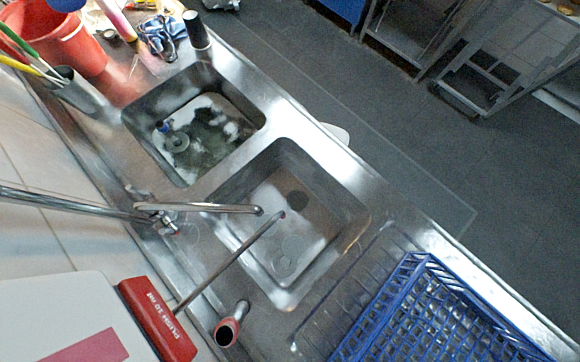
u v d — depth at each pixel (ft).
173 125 3.023
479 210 5.153
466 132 5.853
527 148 5.712
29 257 0.948
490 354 1.810
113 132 2.438
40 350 0.454
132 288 0.793
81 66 2.503
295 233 2.886
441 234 2.102
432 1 6.492
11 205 1.067
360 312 1.901
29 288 0.524
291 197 3.034
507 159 5.601
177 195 2.207
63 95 2.201
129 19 3.028
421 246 2.068
